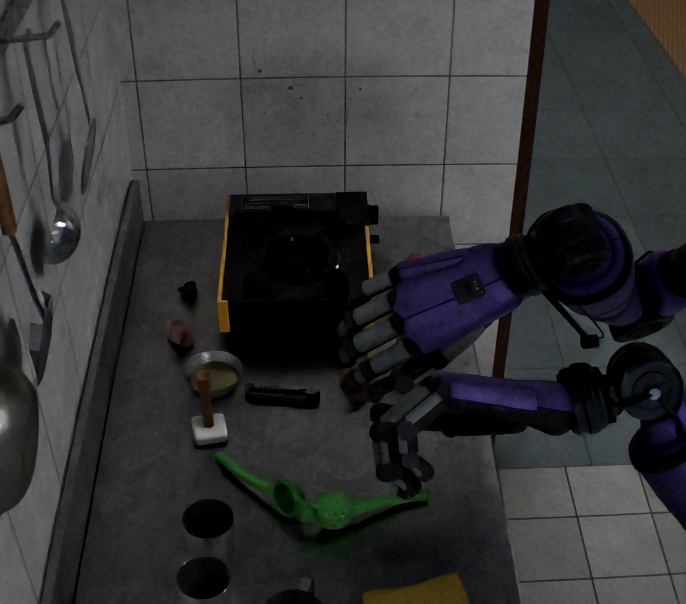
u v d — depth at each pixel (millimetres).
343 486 1624
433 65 2019
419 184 2190
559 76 4665
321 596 1466
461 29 1973
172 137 2100
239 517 1576
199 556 1395
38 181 1394
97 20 1788
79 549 1508
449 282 1485
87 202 1708
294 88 2042
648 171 4046
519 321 3341
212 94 2043
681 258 1734
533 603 2517
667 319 1827
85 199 1693
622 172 4038
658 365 1262
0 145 1217
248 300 1836
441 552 1526
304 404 1764
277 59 2001
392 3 1936
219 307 1839
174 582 1482
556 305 1489
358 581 1486
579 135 4255
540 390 1277
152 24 1946
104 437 1702
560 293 1482
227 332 1906
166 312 1949
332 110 2075
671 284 1754
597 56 4833
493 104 2076
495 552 1525
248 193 2190
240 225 2019
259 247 1960
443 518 1575
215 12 1936
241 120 2082
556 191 3928
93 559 1511
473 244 2290
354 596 1466
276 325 1870
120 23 1941
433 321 1477
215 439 1681
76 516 1497
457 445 1691
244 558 1517
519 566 2604
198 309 1956
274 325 1870
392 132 2110
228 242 1972
